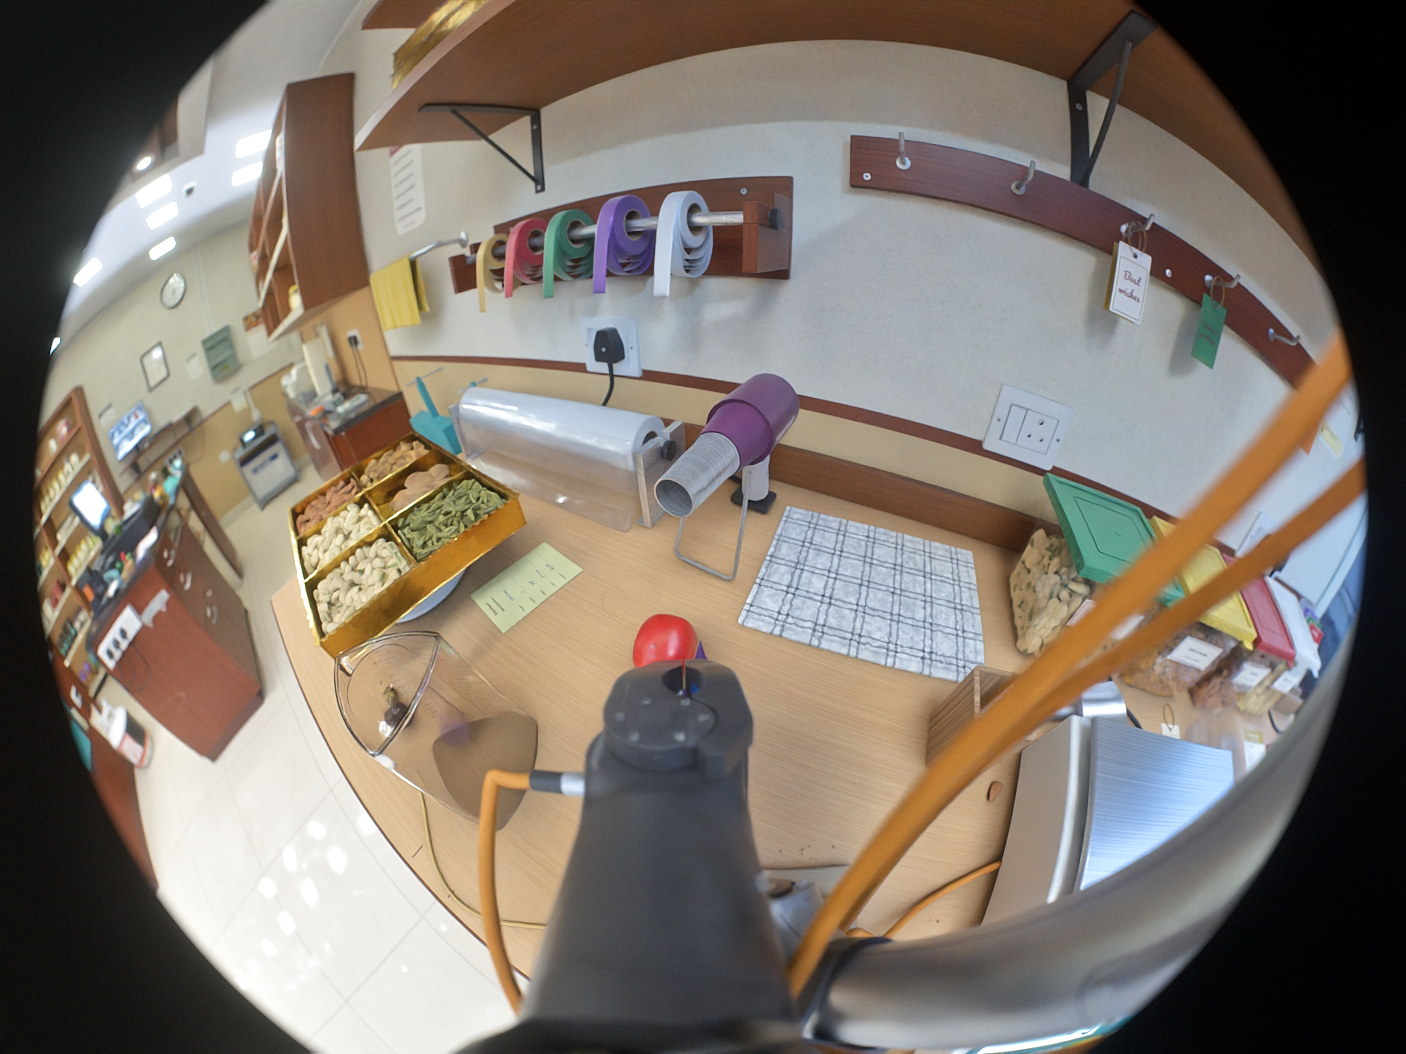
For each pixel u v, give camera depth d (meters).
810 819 0.243
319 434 1.315
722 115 0.335
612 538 0.513
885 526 0.517
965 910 0.151
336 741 0.254
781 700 0.331
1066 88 0.115
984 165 0.235
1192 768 0.091
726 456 0.338
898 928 0.146
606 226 0.378
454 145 0.491
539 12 0.142
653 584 0.449
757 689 0.342
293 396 1.517
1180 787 0.088
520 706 0.324
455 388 0.961
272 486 2.287
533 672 0.355
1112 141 0.124
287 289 0.953
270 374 2.134
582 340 0.656
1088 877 0.084
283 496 2.305
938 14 0.109
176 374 1.125
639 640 0.327
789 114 0.305
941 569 0.442
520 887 0.191
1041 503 0.420
